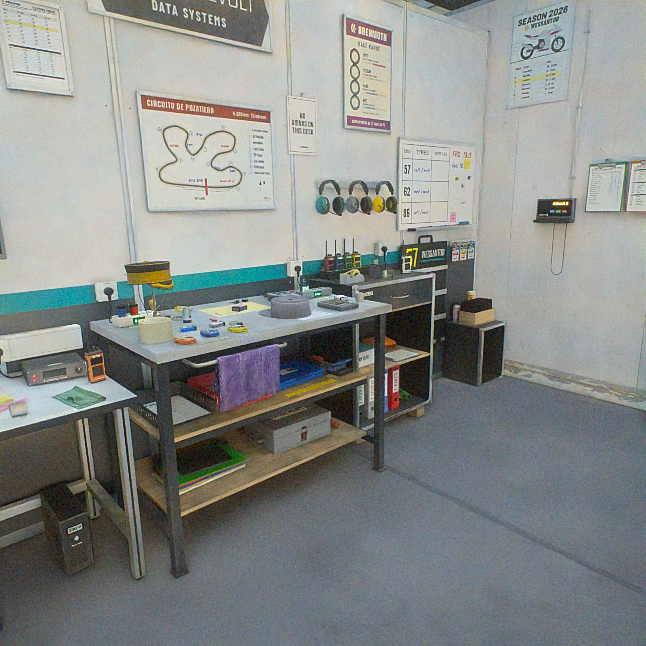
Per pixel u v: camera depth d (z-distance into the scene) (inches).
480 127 155.11
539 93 142.44
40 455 86.75
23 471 85.42
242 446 101.56
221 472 90.23
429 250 145.87
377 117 125.45
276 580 76.22
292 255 115.37
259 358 76.71
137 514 74.82
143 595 73.96
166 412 71.79
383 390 102.87
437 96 139.70
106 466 94.61
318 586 74.88
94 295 88.32
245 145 102.56
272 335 80.42
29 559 82.18
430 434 122.82
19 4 74.84
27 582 77.19
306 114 111.38
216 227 101.65
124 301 91.89
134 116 88.05
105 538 86.78
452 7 251.32
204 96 95.76
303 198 114.87
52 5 77.30
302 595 73.24
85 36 81.35
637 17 123.22
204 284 101.89
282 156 109.36
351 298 105.36
